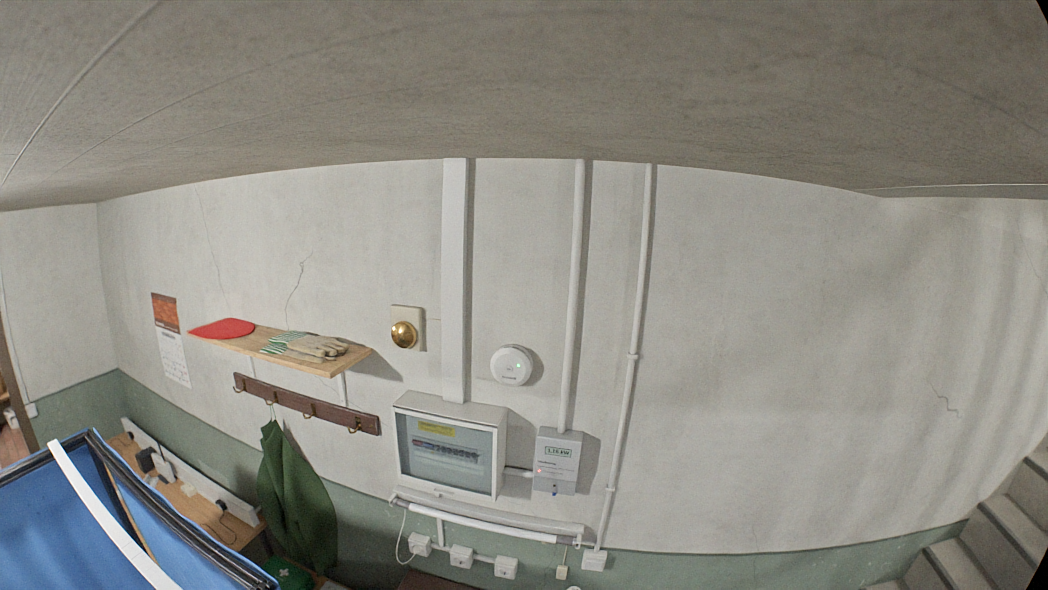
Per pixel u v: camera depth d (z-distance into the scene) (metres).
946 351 0.653
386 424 1.113
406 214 0.970
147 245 1.344
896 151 0.309
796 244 0.751
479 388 1.009
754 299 0.799
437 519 1.130
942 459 0.682
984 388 0.609
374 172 0.971
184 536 0.496
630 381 0.889
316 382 1.158
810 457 0.816
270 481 1.214
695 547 0.945
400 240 0.987
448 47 0.252
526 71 0.302
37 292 1.127
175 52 0.181
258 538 1.538
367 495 1.206
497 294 0.949
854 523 0.800
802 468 0.826
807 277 0.755
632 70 0.277
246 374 1.259
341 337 1.094
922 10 0.086
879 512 0.770
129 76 0.190
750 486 0.873
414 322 0.995
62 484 0.543
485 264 0.942
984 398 0.611
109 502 0.698
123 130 0.325
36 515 0.418
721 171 0.770
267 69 0.256
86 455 0.654
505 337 0.964
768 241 0.768
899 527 0.751
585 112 0.429
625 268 0.863
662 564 0.982
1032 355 0.515
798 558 0.866
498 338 0.969
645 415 0.913
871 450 0.761
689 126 0.434
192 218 1.207
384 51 0.253
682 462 0.910
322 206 1.031
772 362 0.810
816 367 0.780
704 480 0.903
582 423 0.957
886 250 0.682
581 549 1.037
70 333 1.361
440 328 1.004
